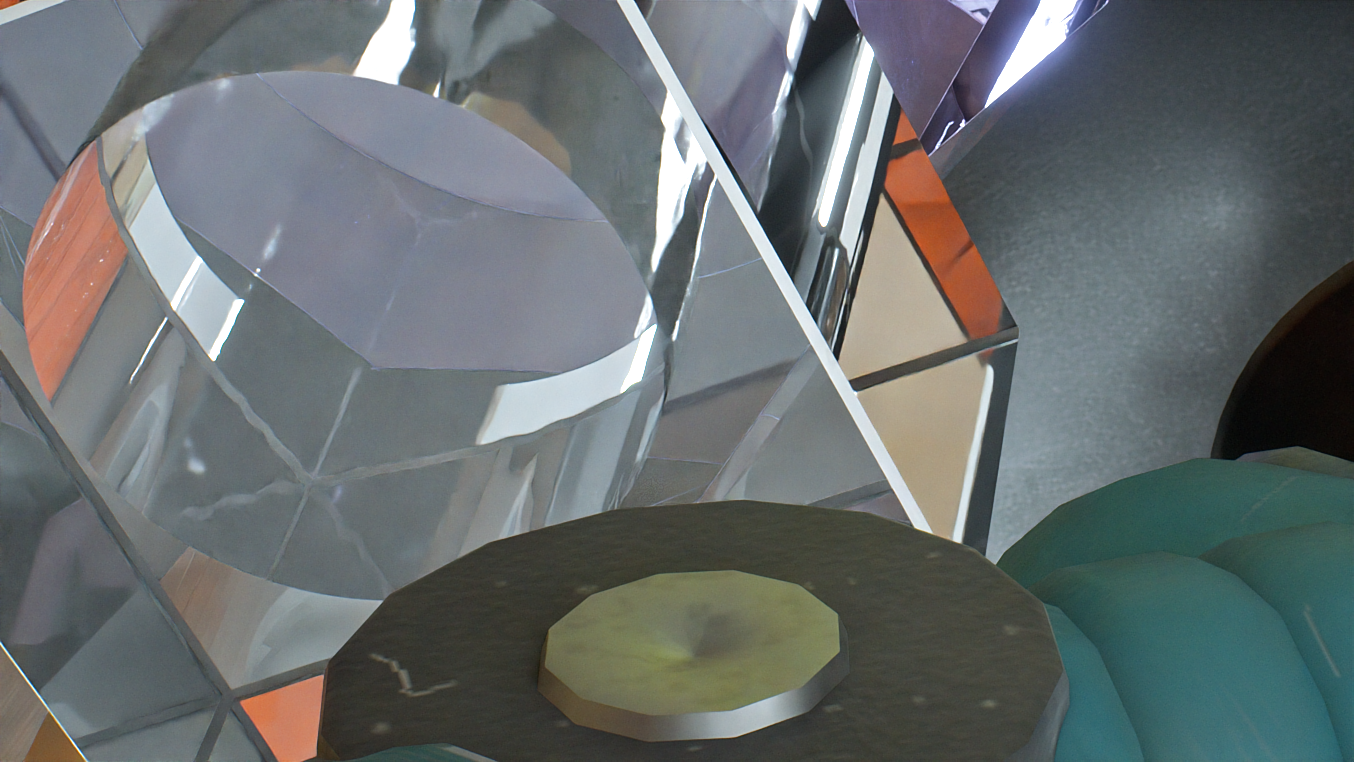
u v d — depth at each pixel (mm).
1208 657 76
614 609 76
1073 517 105
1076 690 75
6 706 360
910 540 80
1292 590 78
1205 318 320
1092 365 323
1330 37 302
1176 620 77
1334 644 77
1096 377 324
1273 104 306
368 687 74
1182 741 74
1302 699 75
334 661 75
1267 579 79
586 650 74
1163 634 76
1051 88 302
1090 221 314
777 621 75
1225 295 318
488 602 77
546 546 80
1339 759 75
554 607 77
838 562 79
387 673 74
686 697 72
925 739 71
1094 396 325
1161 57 302
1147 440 327
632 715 72
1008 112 303
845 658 74
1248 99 306
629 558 79
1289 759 74
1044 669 74
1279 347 319
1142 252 316
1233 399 324
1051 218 314
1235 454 324
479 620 77
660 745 71
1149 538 102
